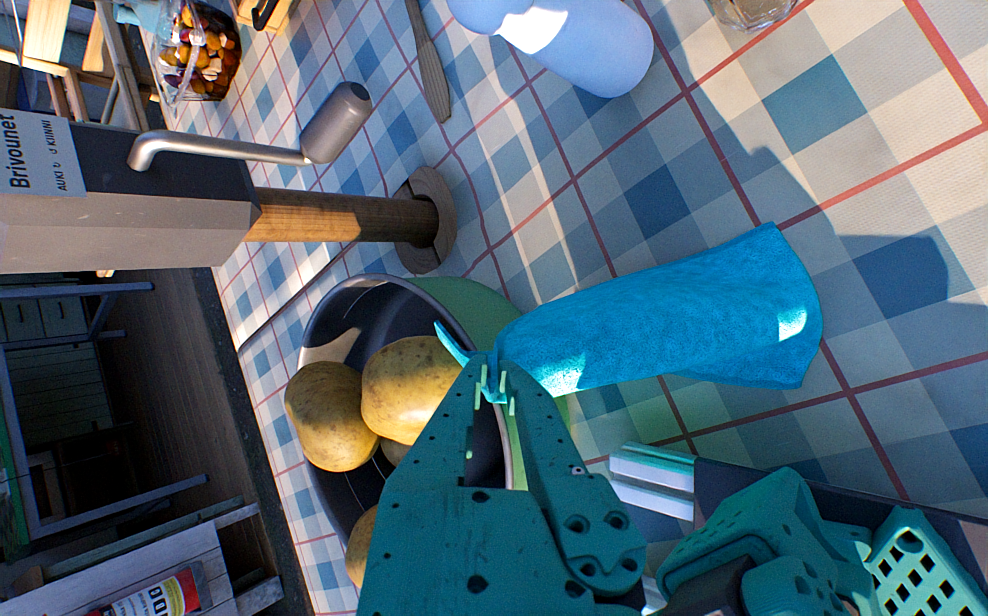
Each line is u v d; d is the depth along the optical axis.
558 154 0.366
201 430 2.826
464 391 0.171
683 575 0.189
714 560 0.181
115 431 3.552
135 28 2.837
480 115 0.408
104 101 2.976
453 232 0.441
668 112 0.314
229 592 2.196
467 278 0.435
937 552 0.210
